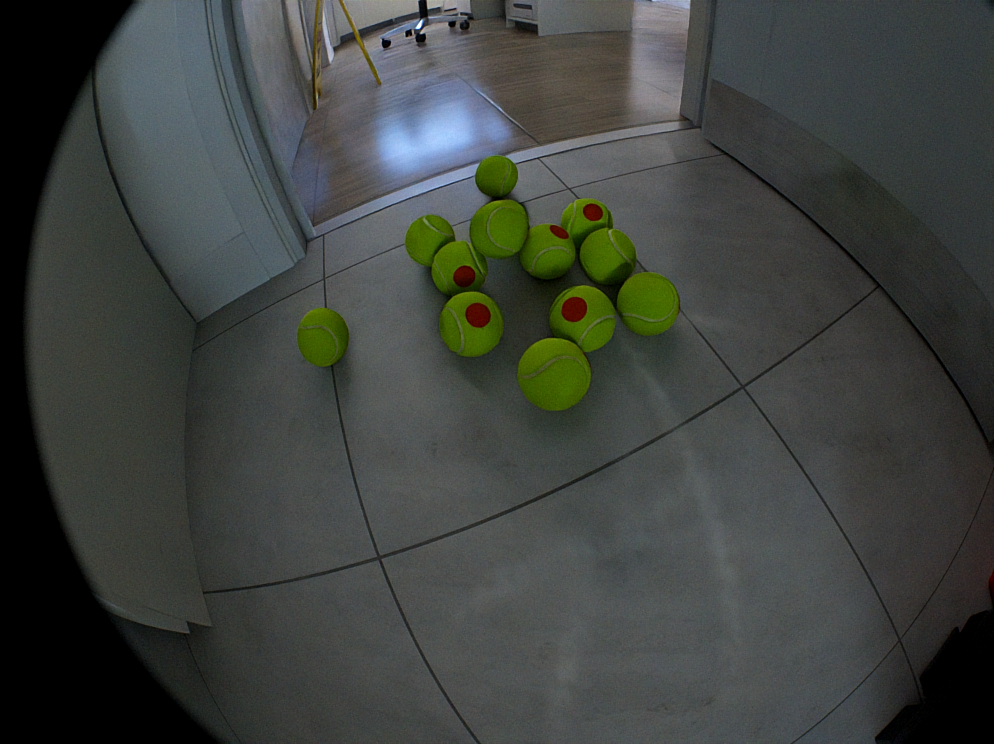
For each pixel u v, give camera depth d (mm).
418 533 312
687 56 706
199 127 283
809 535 293
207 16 171
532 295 480
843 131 433
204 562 242
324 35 1578
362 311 472
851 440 348
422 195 624
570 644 252
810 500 315
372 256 535
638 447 364
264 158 406
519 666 238
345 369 419
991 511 229
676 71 1092
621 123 783
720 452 356
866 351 419
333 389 402
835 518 298
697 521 317
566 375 342
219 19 193
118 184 219
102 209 182
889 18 231
